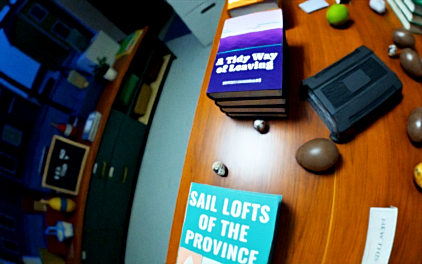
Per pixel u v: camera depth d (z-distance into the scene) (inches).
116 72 52.01
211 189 11.06
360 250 7.75
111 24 67.97
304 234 10.17
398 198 7.63
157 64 68.83
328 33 14.67
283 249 10.37
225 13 23.38
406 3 7.64
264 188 12.74
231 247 9.07
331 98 10.71
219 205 10.42
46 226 33.56
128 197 53.81
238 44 12.87
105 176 46.57
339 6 12.38
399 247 5.94
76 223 36.63
